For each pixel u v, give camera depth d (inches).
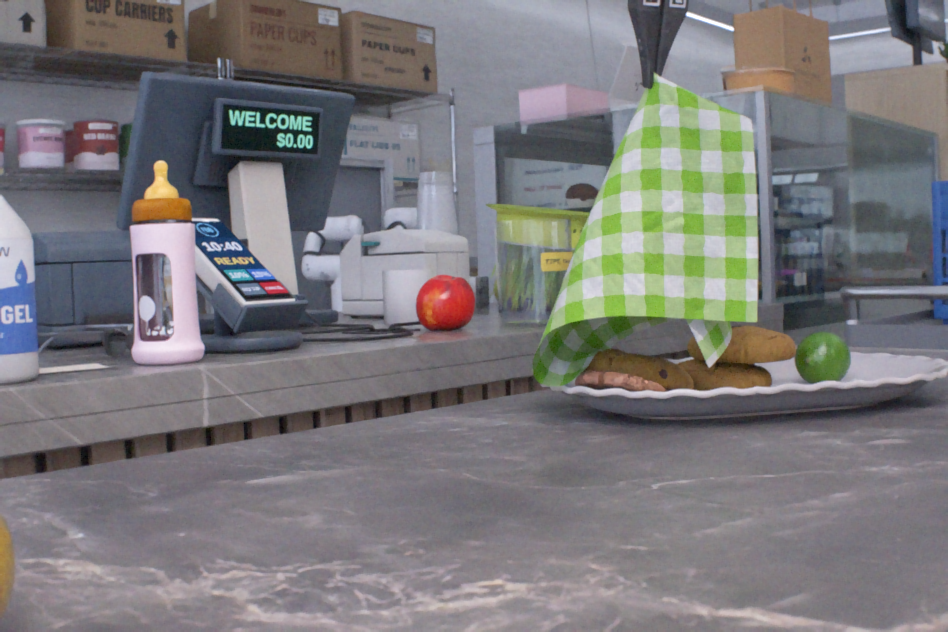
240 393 36.27
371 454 29.27
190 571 17.92
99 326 44.34
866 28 265.95
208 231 43.78
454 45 202.76
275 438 32.55
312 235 128.05
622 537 19.45
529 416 35.62
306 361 38.47
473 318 61.68
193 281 37.23
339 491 24.44
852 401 32.99
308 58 154.13
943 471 23.59
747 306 30.82
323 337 48.88
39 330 47.39
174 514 22.33
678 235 31.07
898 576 16.02
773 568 16.94
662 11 30.91
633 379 31.87
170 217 36.28
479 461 27.72
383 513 22.09
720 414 32.80
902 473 23.66
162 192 36.59
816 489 22.58
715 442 29.11
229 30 147.12
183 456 29.63
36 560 18.60
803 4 277.23
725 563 17.40
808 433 29.81
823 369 36.87
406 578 17.32
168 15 136.98
